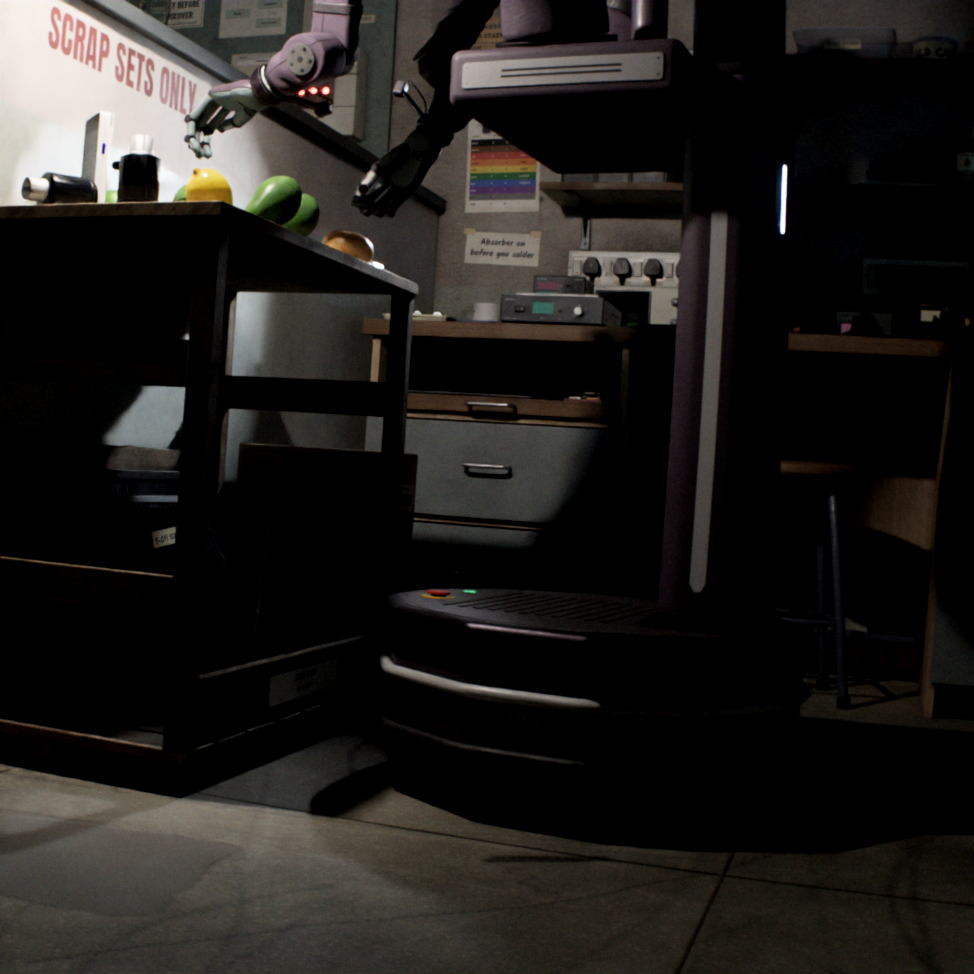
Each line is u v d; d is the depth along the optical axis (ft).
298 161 9.494
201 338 5.791
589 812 5.948
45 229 6.415
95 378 6.015
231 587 7.317
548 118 6.130
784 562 10.849
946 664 8.691
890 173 10.735
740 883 4.925
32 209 6.129
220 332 5.844
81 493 6.899
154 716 6.557
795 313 11.037
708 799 5.557
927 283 10.418
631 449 9.928
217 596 7.155
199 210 5.794
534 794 5.590
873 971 3.979
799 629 6.067
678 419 5.866
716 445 5.764
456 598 6.611
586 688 5.494
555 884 4.852
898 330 10.700
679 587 5.823
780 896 4.767
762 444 5.874
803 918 4.512
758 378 5.764
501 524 10.010
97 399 7.365
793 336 9.143
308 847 5.177
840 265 10.894
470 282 12.160
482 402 9.906
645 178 11.457
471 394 10.268
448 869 4.985
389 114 12.428
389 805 5.905
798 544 10.808
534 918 4.456
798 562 10.804
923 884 4.923
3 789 5.707
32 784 5.834
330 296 10.154
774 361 6.010
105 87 7.215
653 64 5.609
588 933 4.320
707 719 5.509
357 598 8.237
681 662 5.453
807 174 11.008
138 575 5.909
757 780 5.710
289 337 9.544
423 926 4.329
